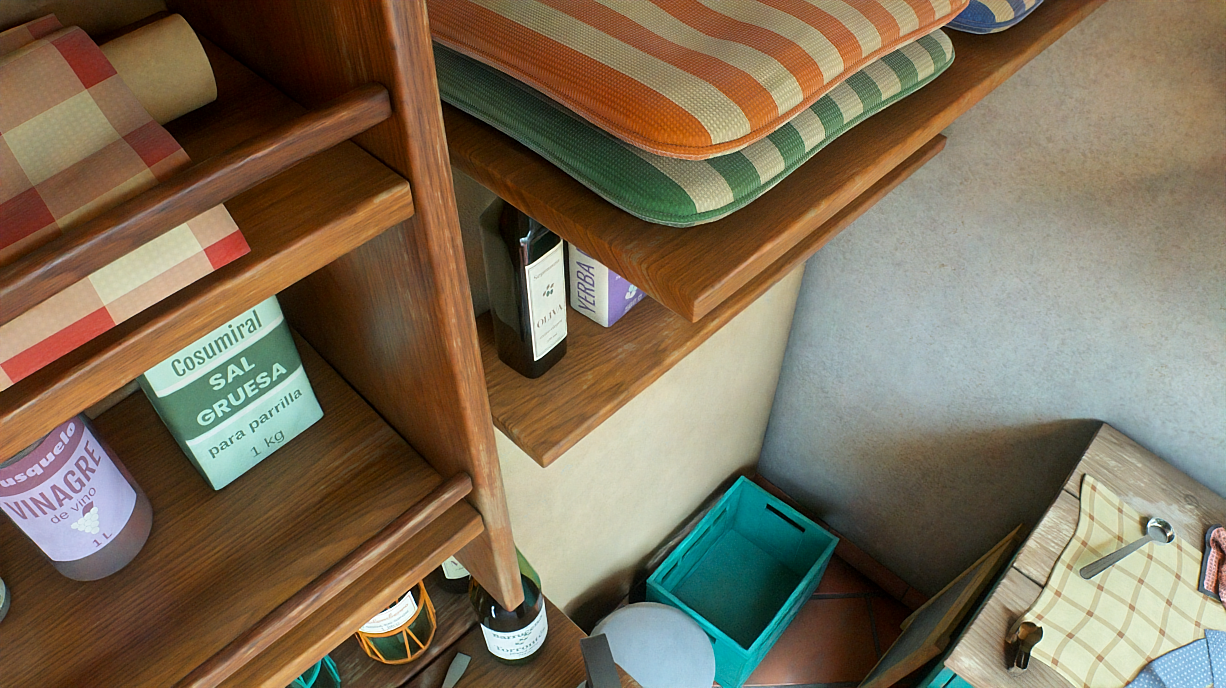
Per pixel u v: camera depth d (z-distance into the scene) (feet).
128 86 1.127
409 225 1.246
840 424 5.782
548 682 3.050
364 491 1.868
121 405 2.026
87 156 0.978
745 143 1.520
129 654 1.569
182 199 0.904
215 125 1.262
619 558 5.588
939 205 4.210
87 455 1.520
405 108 1.060
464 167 1.920
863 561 6.459
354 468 1.911
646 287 1.644
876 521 6.077
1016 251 4.010
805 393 5.884
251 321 1.663
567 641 3.166
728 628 6.221
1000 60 2.263
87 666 1.543
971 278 4.307
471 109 1.879
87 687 1.512
